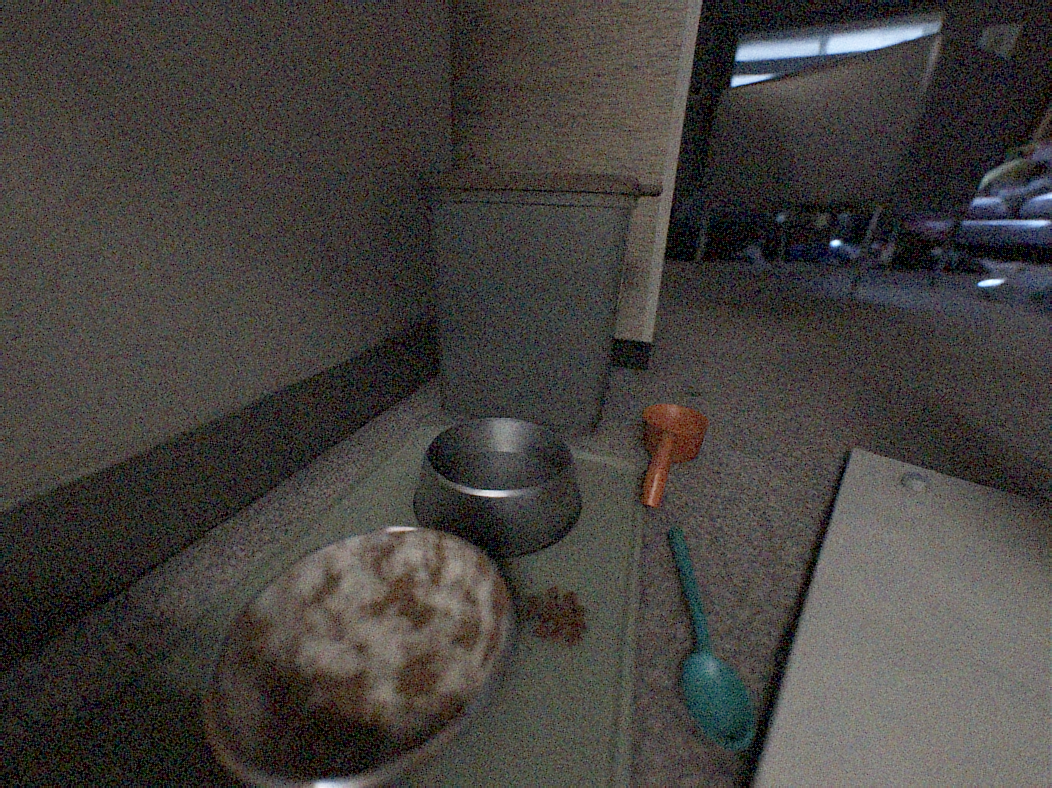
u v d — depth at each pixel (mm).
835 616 265
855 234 4960
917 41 1266
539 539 318
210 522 327
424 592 268
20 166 220
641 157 598
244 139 323
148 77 263
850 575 297
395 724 203
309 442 416
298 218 380
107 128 248
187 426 304
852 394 645
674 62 552
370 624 250
